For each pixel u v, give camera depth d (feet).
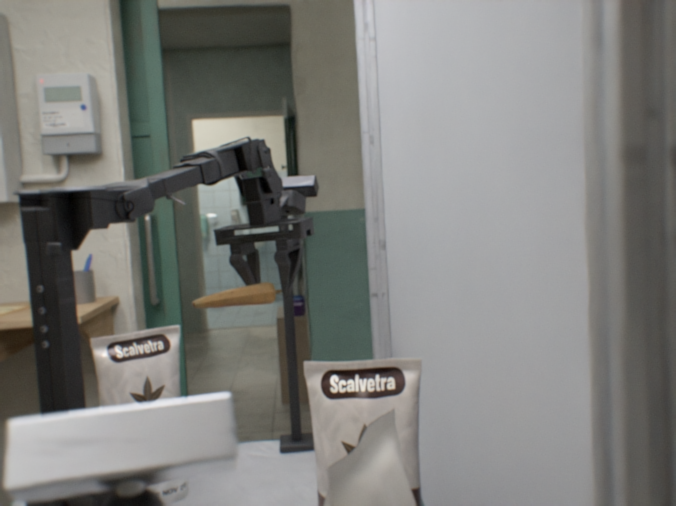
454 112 1.976
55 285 2.044
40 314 2.088
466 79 1.820
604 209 0.860
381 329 3.793
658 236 0.827
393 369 2.302
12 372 6.129
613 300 0.828
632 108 0.790
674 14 0.784
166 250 6.571
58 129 5.758
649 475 0.828
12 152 5.797
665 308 0.823
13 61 5.914
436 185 2.291
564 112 1.180
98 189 2.068
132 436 0.885
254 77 20.544
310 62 10.007
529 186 1.378
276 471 3.419
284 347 12.806
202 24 17.795
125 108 6.269
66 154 5.885
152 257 6.410
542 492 1.416
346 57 10.038
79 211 2.055
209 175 2.695
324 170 10.150
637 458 0.825
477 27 1.686
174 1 9.803
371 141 3.704
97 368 2.996
